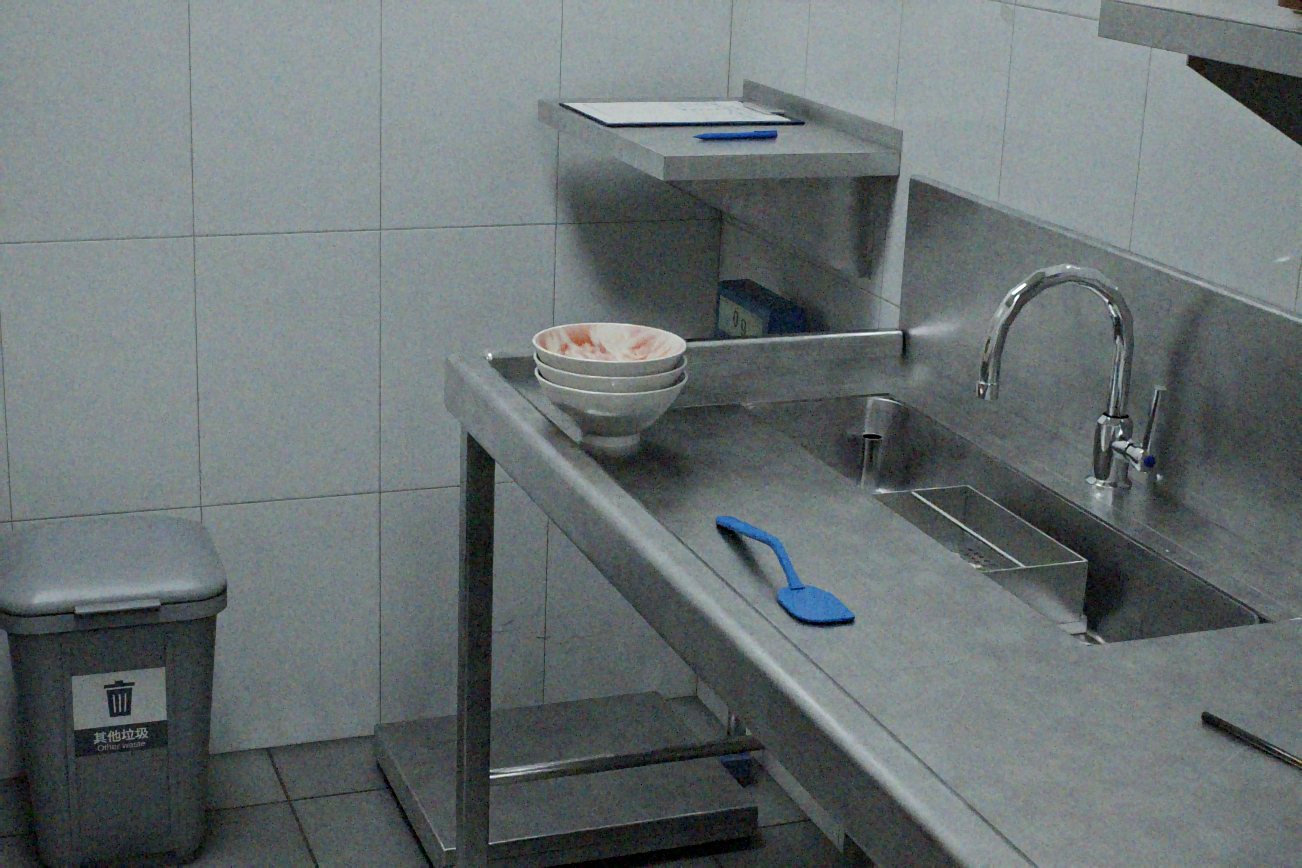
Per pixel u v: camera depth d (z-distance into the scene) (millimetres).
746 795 3119
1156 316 2191
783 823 3201
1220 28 1552
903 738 1580
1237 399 2066
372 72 3109
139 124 3004
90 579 2792
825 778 1529
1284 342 1987
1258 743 1584
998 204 2511
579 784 3132
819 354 2706
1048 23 2398
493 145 3215
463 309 3279
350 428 3269
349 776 3295
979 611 1848
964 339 2597
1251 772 1543
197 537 2981
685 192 3195
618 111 3007
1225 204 2100
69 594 2765
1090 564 2138
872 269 2882
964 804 1402
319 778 3284
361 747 3401
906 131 2756
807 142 2814
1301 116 1717
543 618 3500
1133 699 1669
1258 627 1836
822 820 3174
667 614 1832
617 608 3548
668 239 3374
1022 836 1430
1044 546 2167
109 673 2831
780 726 1604
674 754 2750
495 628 3472
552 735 3297
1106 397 2295
